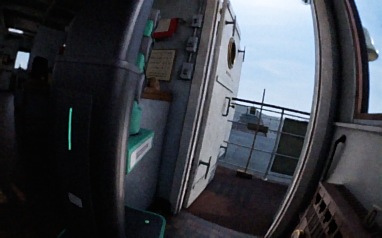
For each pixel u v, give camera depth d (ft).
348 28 1.406
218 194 4.939
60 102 0.874
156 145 3.490
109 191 0.932
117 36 0.894
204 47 3.335
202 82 3.380
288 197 2.439
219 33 3.657
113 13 0.887
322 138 2.132
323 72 2.152
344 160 1.385
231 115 11.004
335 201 0.864
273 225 2.476
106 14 0.889
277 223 2.394
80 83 0.867
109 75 0.858
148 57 1.853
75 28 0.904
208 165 3.809
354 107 1.377
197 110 3.429
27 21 6.879
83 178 0.892
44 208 1.958
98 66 0.856
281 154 6.347
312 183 2.144
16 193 1.669
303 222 1.330
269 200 4.602
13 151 3.021
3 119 4.493
